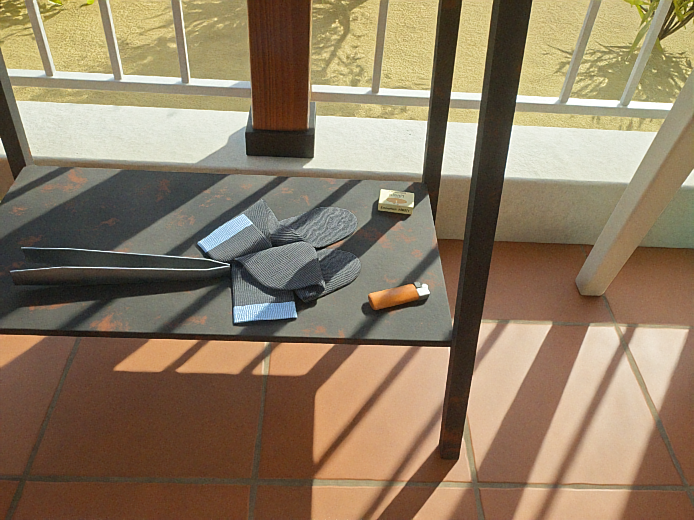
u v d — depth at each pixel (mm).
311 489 822
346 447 870
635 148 1230
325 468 845
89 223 864
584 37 1036
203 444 859
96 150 1103
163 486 811
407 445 879
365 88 1109
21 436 850
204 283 794
